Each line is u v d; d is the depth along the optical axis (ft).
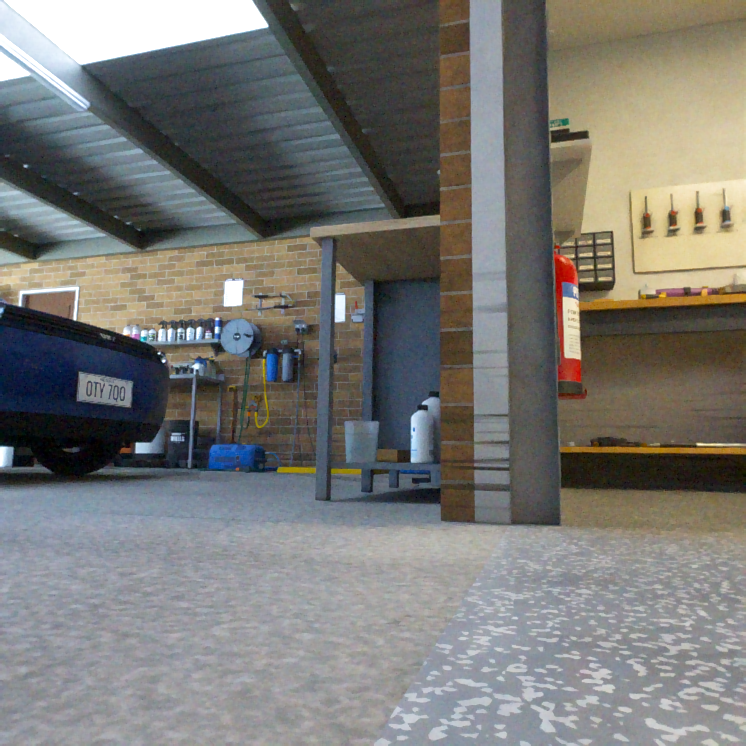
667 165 11.548
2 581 2.126
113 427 10.019
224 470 17.055
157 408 11.140
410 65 12.462
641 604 1.920
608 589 2.136
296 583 2.163
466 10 4.882
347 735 0.989
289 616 1.717
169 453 19.150
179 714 1.060
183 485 8.875
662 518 4.815
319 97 12.493
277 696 1.145
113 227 20.578
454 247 4.625
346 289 19.830
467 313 4.524
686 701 1.149
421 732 1.003
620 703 1.135
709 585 2.230
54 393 8.702
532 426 4.447
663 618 1.753
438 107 13.973
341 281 19.921
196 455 19.479
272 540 3.251
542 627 1.641
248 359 20.470
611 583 2.241
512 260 4.665
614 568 2.554
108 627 1.583
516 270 4.645
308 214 20.219
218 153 16.256
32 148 16.088
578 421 11.337
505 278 4.481
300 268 20.412
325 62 12.406
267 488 8.387
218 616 1.706
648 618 1.751
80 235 22.698
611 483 10.989
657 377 11.064
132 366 10.306
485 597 1.986
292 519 4.340
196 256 21.644
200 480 10.677
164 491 7.384
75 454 12.277
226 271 21.206
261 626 1.612
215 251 21.451
